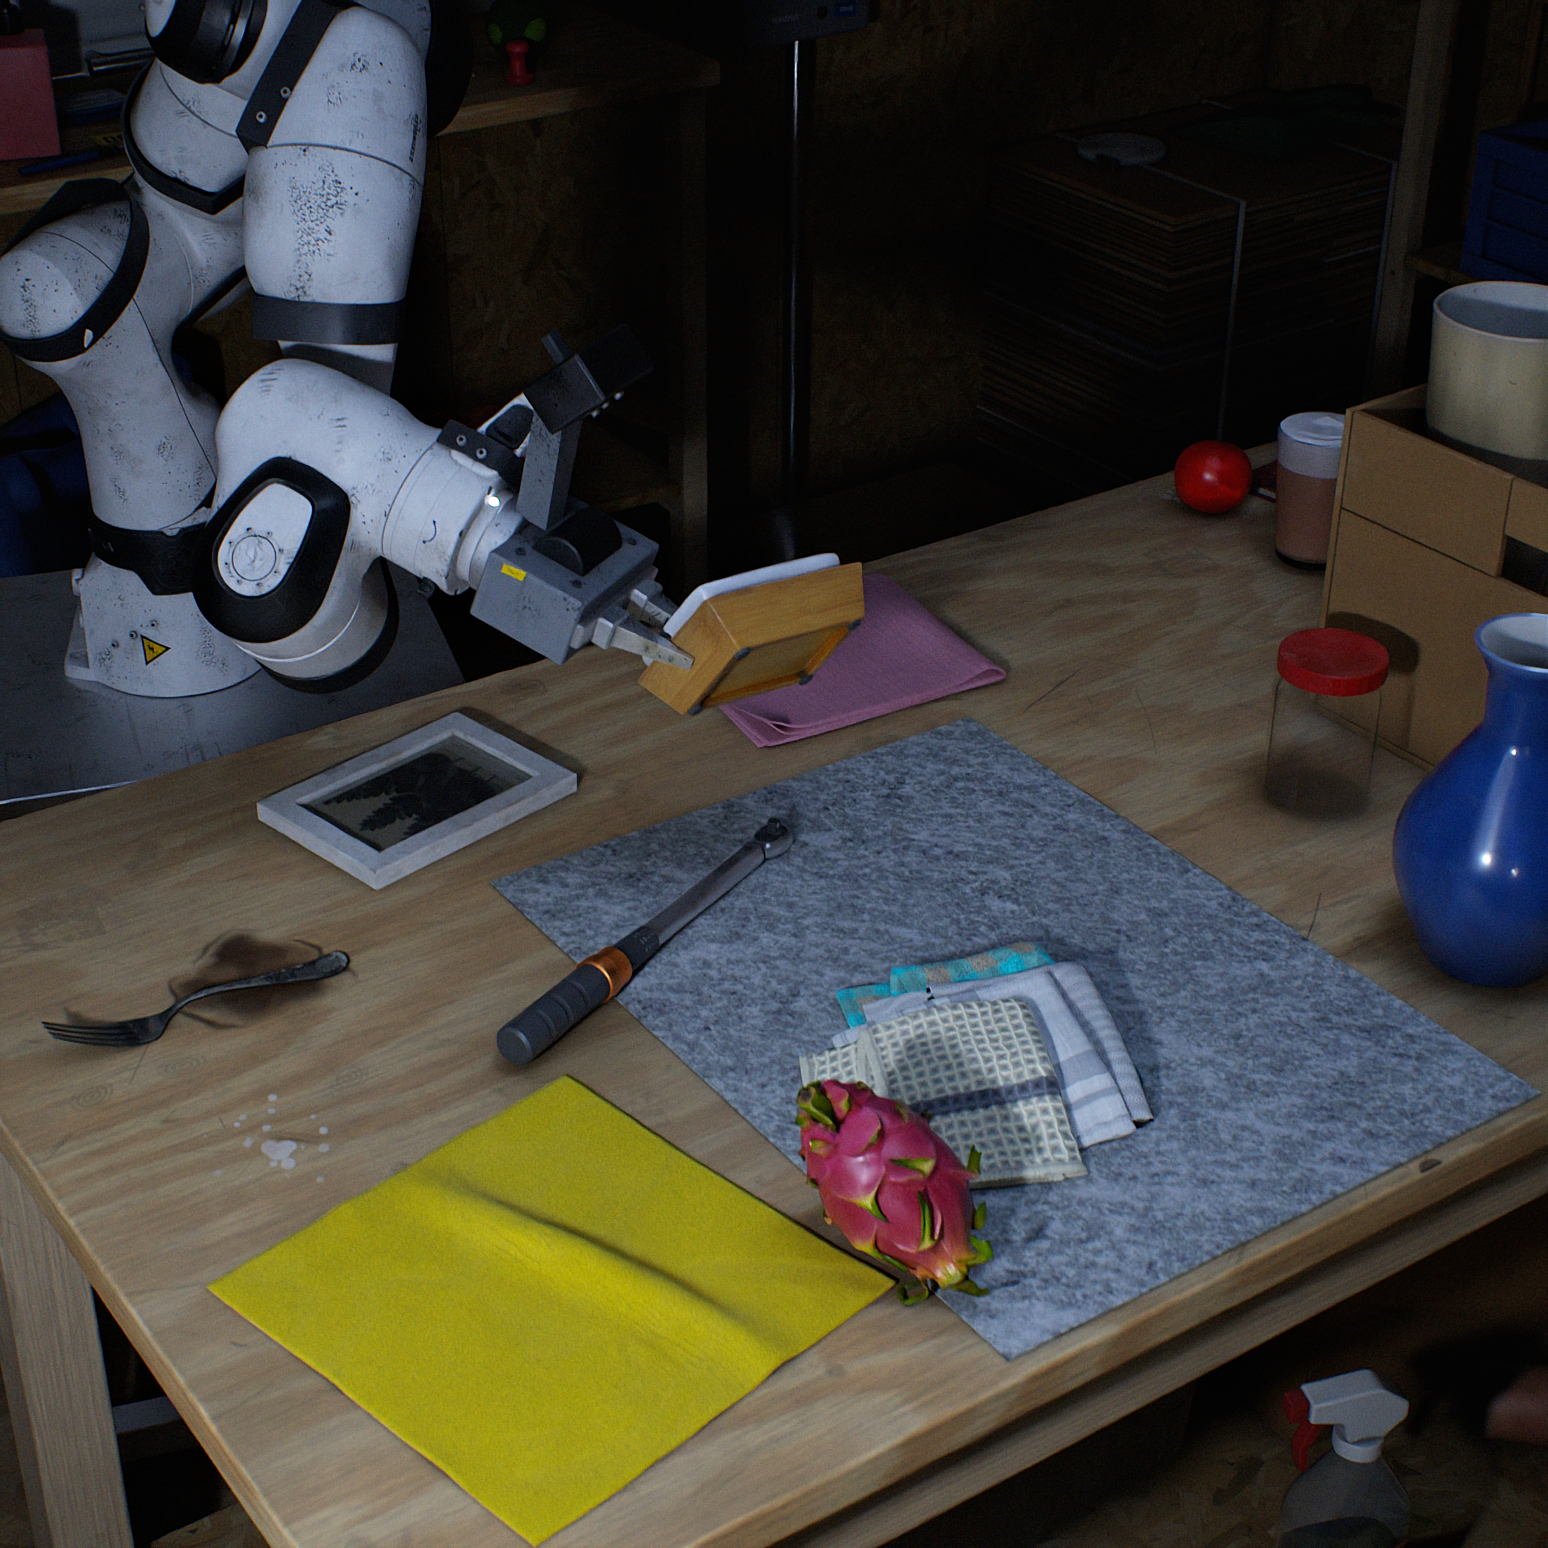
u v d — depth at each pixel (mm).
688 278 3460
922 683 1927
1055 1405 1452
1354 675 1722
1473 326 1812
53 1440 1892
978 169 4243
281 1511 1232
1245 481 2172
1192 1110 1499
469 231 3750
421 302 3755
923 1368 1318
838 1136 1341
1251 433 4177
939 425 4435
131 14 3261
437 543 1570
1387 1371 2167
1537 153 3529
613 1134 1476
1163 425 4039
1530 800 1537
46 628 2204
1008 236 4170
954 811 1781
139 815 1770
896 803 1790
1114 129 4253
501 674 1948
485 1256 1386
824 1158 1344
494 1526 1225
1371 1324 2121
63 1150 1461
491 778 1802
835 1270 1379
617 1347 1328
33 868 1712
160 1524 2388
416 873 1711
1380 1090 1517
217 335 3592
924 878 1708
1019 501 4144
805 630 1575
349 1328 1338
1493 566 1729
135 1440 2305
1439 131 4235
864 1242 1344
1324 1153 1466
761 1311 1351
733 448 4199
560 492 1573
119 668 2105
